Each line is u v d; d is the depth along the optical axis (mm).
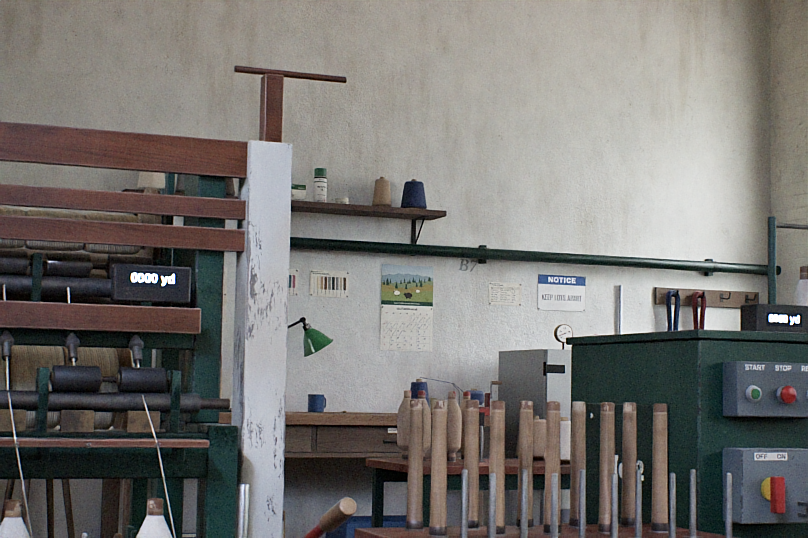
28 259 2800
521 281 7936
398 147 7727
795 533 3213
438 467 2683
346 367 7528
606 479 2811
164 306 2876
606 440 2818
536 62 8071
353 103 7652
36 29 7072
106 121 7164
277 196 2893
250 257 2863
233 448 2710
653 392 3324
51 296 2894
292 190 7343
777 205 8512
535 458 5434
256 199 2877
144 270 2769
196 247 2845
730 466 3125
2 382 3084
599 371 3566
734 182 8494
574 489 2922
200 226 2872
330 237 7549
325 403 7368
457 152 7852
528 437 2887
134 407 2676
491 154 7927
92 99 7147
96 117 7147
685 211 8355
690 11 8470
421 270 7719
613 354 3506
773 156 8573
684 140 8389
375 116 7692
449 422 5188
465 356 7780
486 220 7886
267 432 2850
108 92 7178
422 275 7719
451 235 7803
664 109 8355
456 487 4947
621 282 8166
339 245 7459
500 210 7921
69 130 2771
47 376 2616
